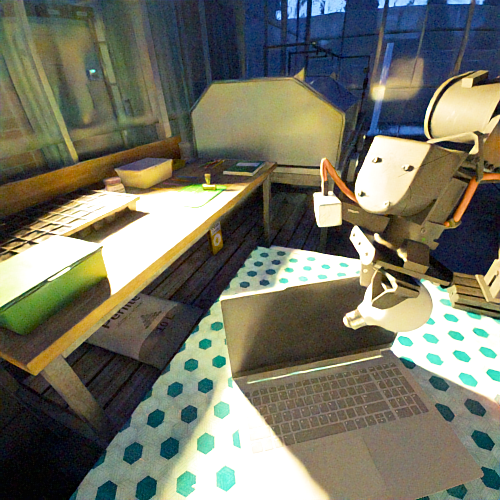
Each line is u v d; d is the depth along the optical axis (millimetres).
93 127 4811
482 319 649
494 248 2158
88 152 4810
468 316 659
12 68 1643
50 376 473
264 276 829
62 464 1031
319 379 521
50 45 3907
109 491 401
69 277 497
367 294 357
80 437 1112
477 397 494
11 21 3398
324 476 396
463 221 2569
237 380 525
